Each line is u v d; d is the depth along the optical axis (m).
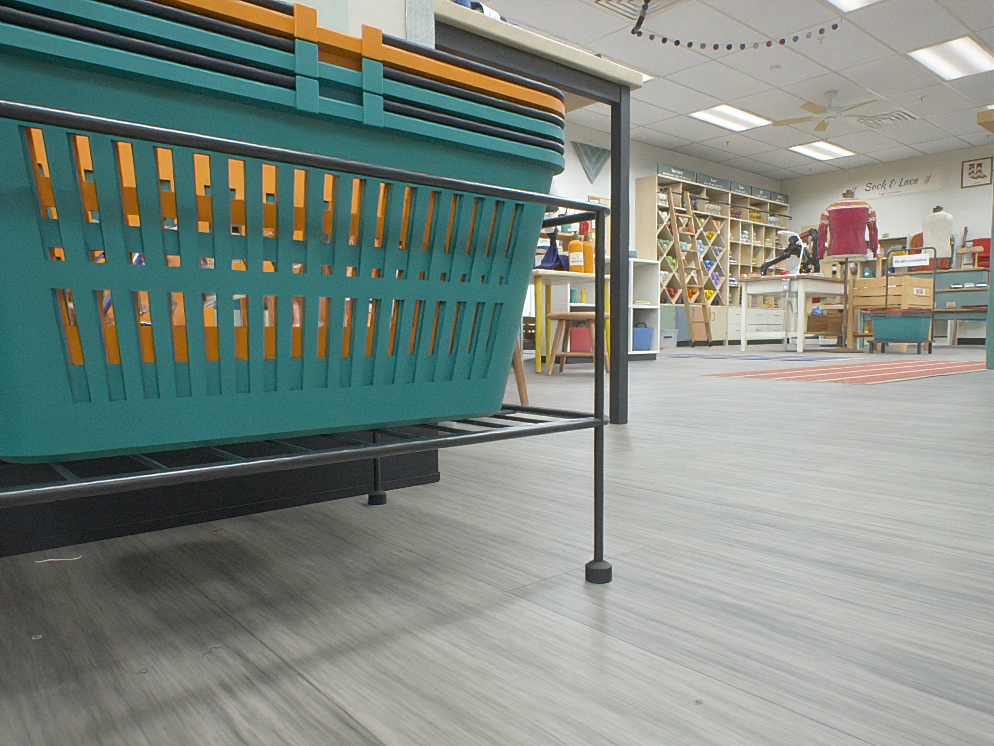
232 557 0.639
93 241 0.367
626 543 0.675
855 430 1.438
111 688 0.403
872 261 11.185
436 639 0.465
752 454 1.163
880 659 0.434
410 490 0.909
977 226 10.093
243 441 0.443
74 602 0.533
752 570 0.597
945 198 10.380
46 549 0.664
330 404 0.473
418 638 0.467
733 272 11.024
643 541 0.681
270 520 0.766
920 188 10.613
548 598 0.536
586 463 1.090
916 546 0.661
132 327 0.384
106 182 0.362
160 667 0.428
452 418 0.548
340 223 0.450
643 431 1.440
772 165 11.149
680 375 3.310
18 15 0.321
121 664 0.432
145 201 0.375
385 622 0.493
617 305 1.534
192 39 0.370
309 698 0.391
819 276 7.086
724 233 10.689
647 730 0.358
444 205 0.498
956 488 0.903
